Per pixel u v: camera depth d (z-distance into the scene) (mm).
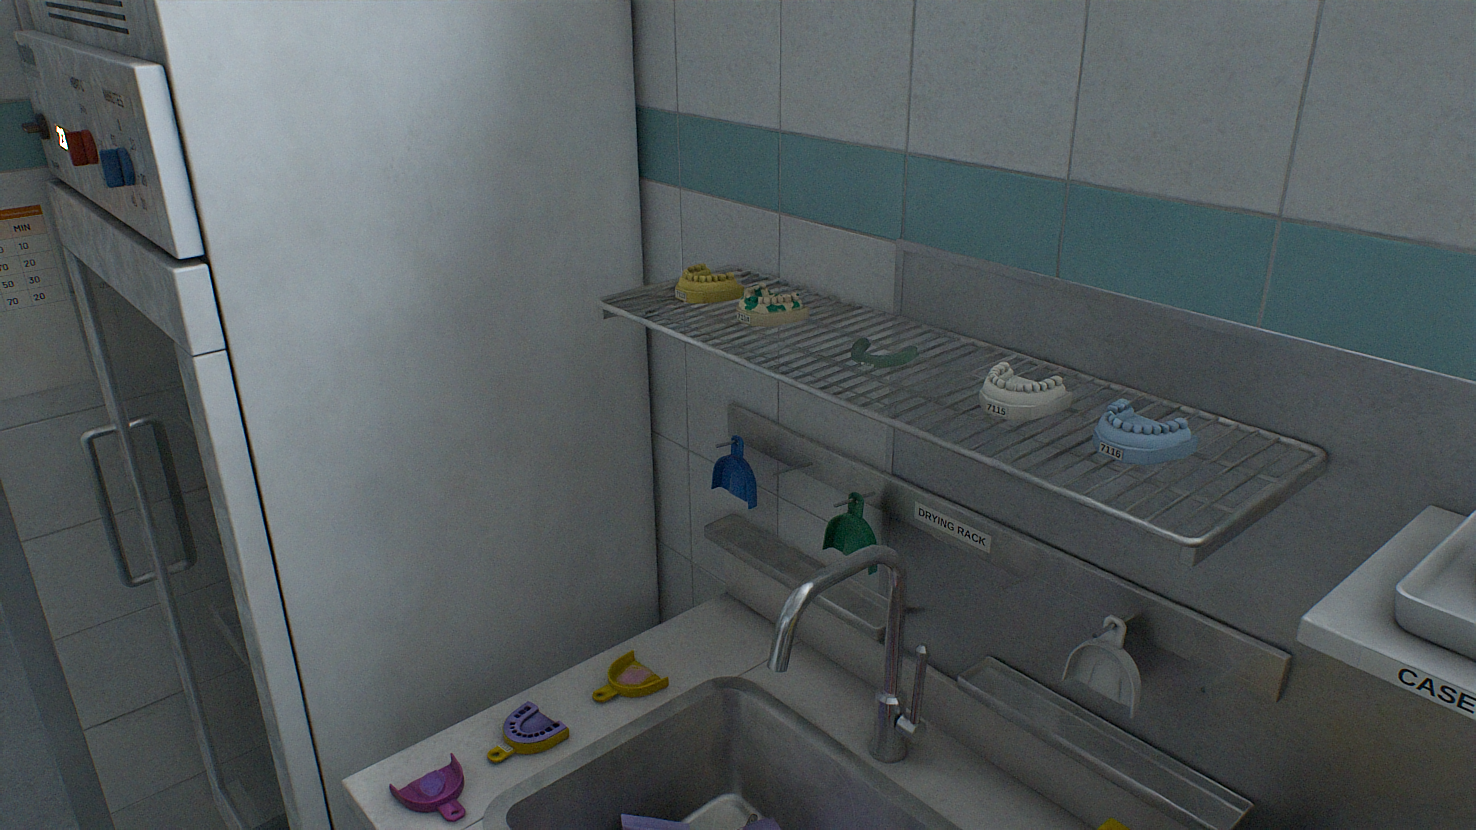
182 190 1142
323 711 1441
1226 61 880
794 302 1201
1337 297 866
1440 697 661
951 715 1332
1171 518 1038
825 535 1351
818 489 1431
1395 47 787
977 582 1257
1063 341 1075
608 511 1668
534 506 1570
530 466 1543
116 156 1193
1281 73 851
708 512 1647
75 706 1946
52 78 1398
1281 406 926
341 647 1429
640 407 1646
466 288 1388
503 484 1521
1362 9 796
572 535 1635
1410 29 777
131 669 1991
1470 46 753
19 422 1747
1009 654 1251
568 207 1452
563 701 1415
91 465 1727
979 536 1215
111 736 2005
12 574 1808
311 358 1281
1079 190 1015
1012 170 1066
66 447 1804
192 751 2121
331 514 1360
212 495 1316
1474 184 774
